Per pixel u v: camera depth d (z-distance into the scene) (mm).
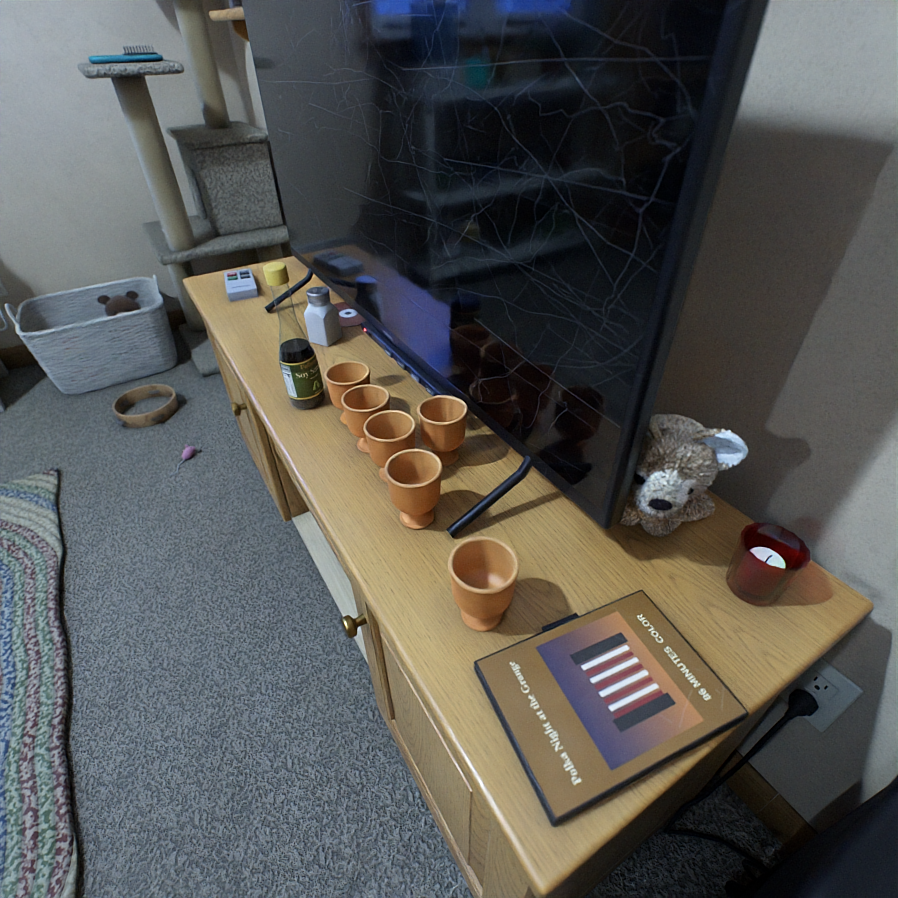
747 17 273
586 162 386
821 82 465
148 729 981
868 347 504
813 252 516
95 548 1327
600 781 393
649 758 405
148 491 1487
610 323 420
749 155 536
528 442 586
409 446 634
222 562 1285
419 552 585
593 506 524
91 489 1498
